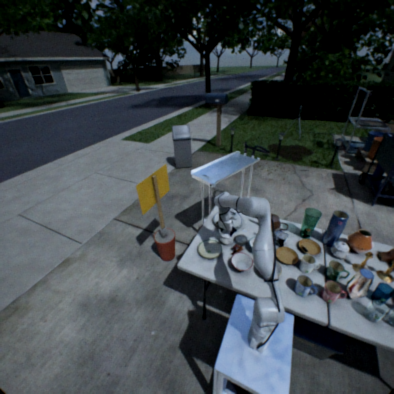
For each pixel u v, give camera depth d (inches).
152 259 89.23
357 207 114.43
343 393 50.21
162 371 55.90
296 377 53.64
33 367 57.18
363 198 121.54
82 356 59.40
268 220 34.37
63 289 78.10
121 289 77.48
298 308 41.63
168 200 127.50
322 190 130.66
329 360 56.40
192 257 53.98
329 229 53.06
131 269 85.12
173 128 152.28
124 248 95.15
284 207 117.12
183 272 83.11
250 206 34.33
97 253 93.03
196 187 139.50
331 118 272.47
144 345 61.41
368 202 117.98
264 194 129.25
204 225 64.46
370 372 53.38
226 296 73.77
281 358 33.94
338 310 40.91
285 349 35.00
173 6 299.73
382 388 49.80
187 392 52.01
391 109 240.98
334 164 161.21
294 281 46.85
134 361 58.05
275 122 272.32
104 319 68.24
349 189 130.58
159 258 89.58
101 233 104.24
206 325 65.67
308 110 279.45
